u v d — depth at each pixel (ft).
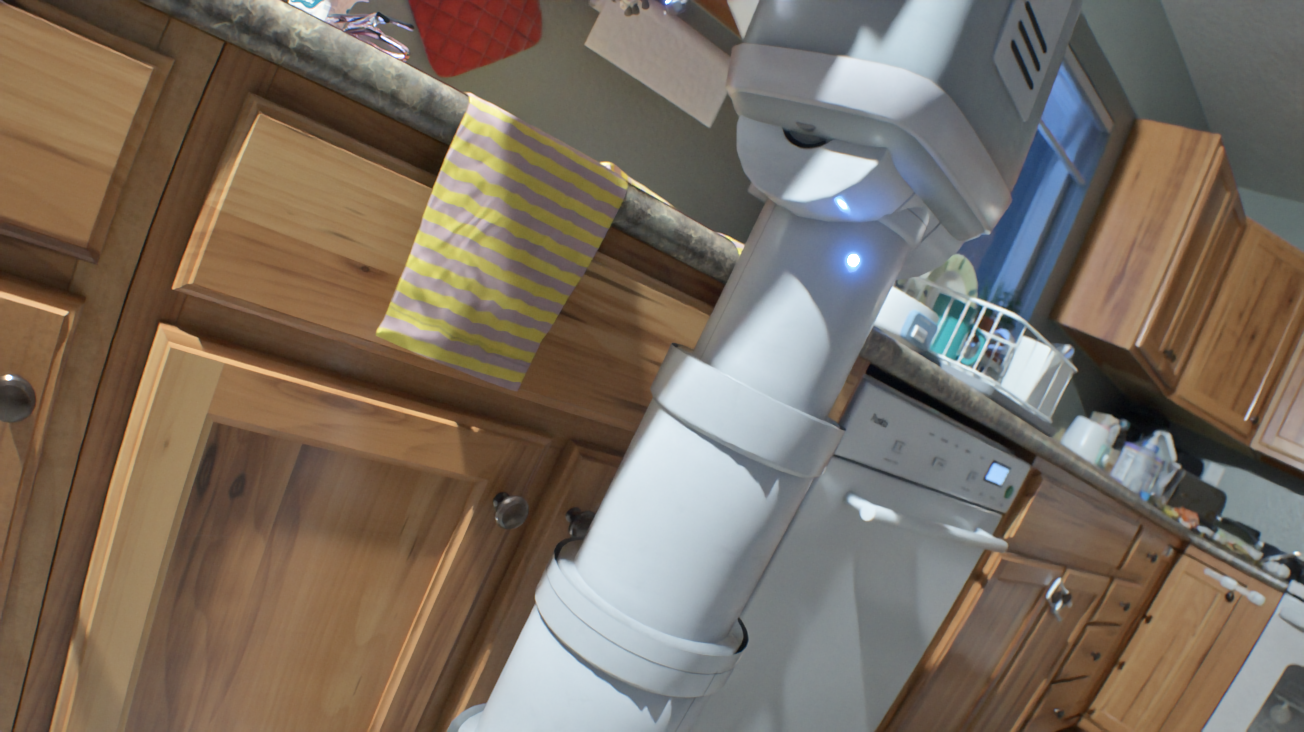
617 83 4.253
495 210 1.882
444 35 3.540
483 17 3.589
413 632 2.294
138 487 1.662
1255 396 8.451
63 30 1.259
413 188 1.794
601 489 2.485
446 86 1.757
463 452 2.147
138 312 1.592
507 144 1.854
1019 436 4.030
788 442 1.418
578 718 1.470
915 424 3.474
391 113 1.699
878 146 1.262
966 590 4.604
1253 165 9.314
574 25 3.978
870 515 3.220
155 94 1.412
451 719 2.521
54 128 1.312
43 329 1.428
